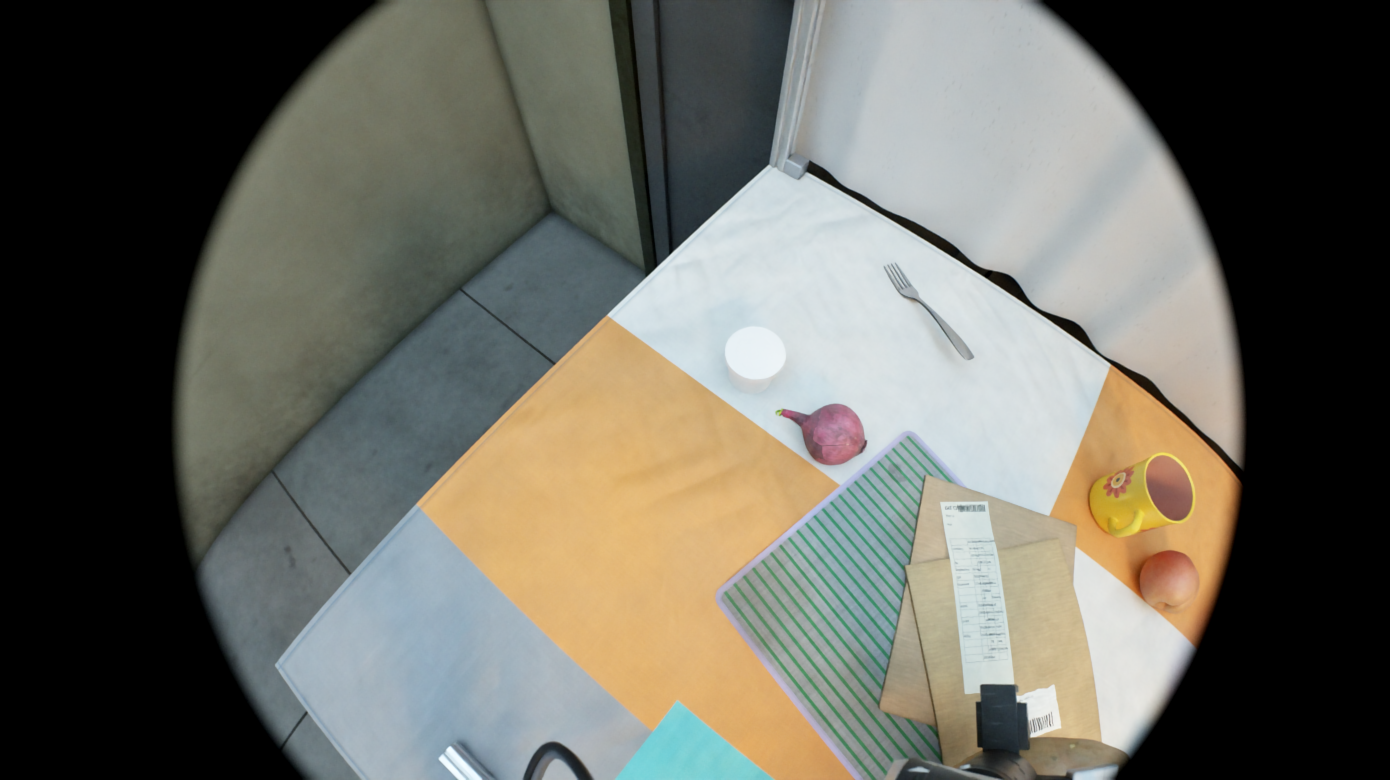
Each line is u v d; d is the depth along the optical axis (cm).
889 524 55.3
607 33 94.3
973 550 53.6
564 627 50.5
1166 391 62.7
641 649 49.9
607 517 55.1
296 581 126.3
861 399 61.6
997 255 67.8
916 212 72.2
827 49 60.9
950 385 62.8
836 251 70.8
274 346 118.1
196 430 106.9
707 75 85.2
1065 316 67.5
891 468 57.9
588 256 172.2
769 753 46.3
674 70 88.9
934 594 51.6
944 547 54.0
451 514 54.7
